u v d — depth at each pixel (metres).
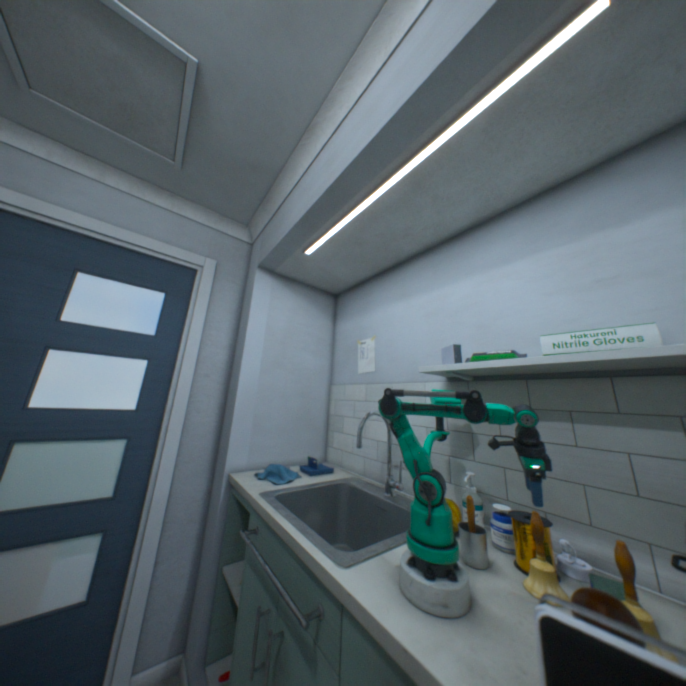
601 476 0.680
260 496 1.012
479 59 0.596
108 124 1.120
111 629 1.105
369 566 0.617
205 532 1.332
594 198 0.818
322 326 1.826
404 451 0.628
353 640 0.521
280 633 0.704
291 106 1.014
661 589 0.574
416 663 0.397
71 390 1.173
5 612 0.963
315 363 1.733
